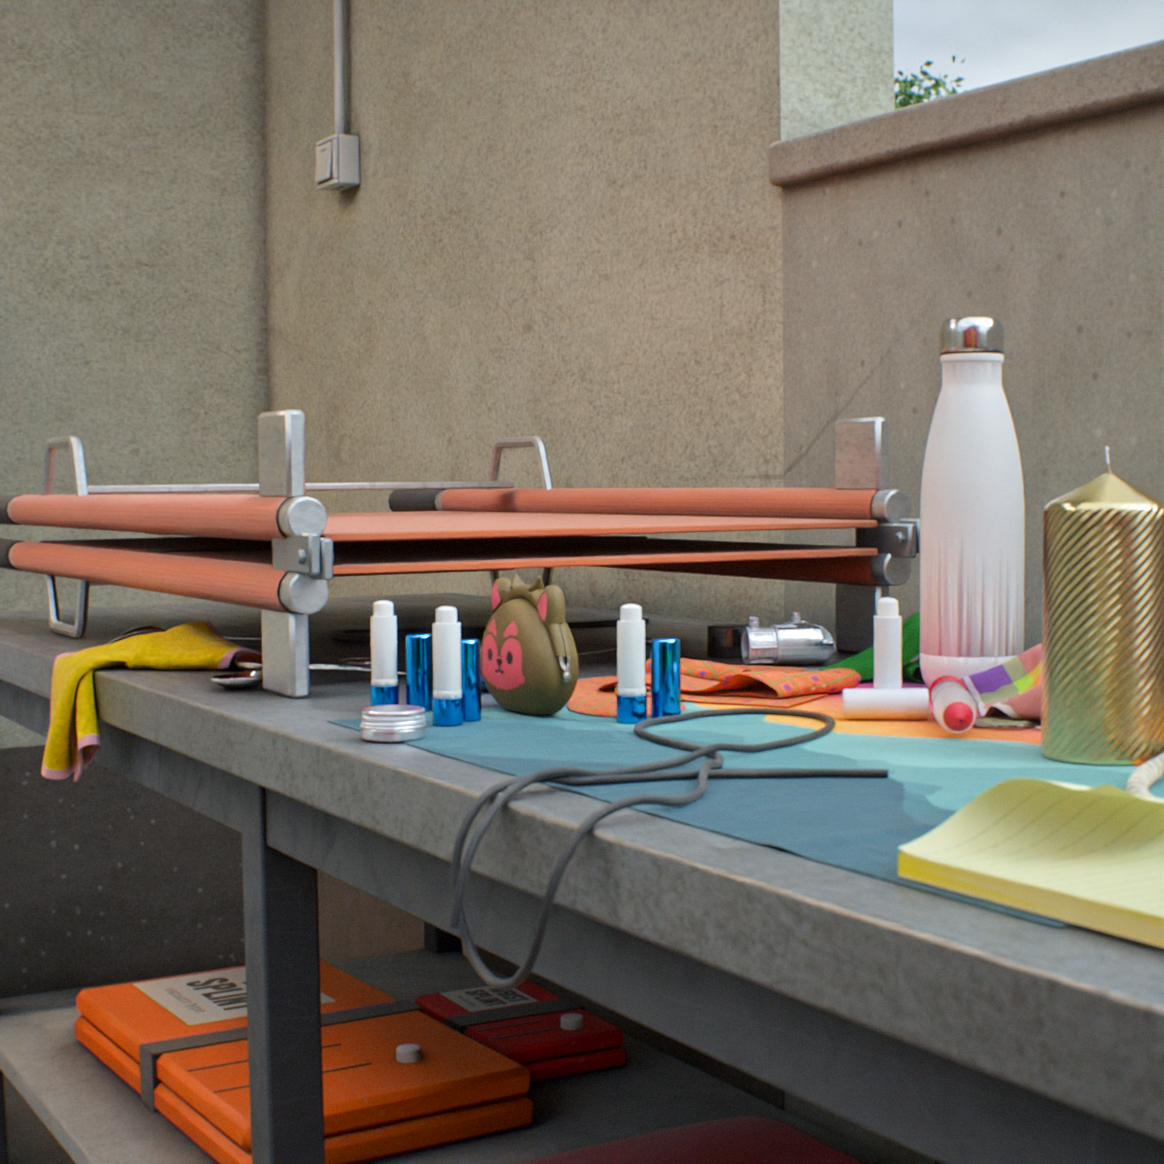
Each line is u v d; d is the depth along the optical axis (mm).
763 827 767
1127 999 511
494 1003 2036
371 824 975
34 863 2985
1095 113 1464
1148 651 913
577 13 2189
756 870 685
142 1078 1818
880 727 1072
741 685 1220
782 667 1408
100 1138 1719
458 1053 1794
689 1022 755
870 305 1736
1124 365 1460
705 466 1992
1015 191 1558
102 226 2990
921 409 1679
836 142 1737
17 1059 1959
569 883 789
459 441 2512
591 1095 1842
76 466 1733
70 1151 1732
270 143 3101
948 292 1639
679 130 2008
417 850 983
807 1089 685
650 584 2100
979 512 1199
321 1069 1216
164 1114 1768
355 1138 1649
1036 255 1540
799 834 750
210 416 3102
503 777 909
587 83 2175
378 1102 1665
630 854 744
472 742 1027
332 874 1091
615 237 2135
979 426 1203
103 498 1632
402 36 2624
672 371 2041
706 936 697
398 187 2654
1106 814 664
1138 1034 507
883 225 1714
